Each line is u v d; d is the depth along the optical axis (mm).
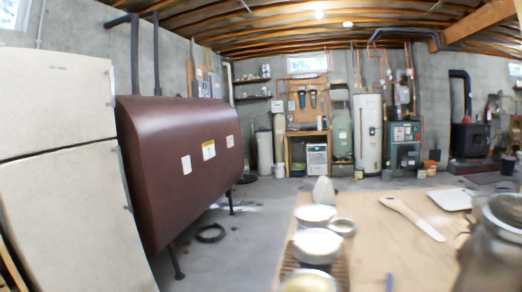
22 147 440
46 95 533
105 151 826
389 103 3500
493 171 2437
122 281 796
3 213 399
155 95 1525
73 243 597
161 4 1609
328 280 215
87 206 701
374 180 3070
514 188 1704
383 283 302
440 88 2775
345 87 3656
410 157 2771
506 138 2851
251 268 1468
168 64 2187
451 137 3258
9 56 356
